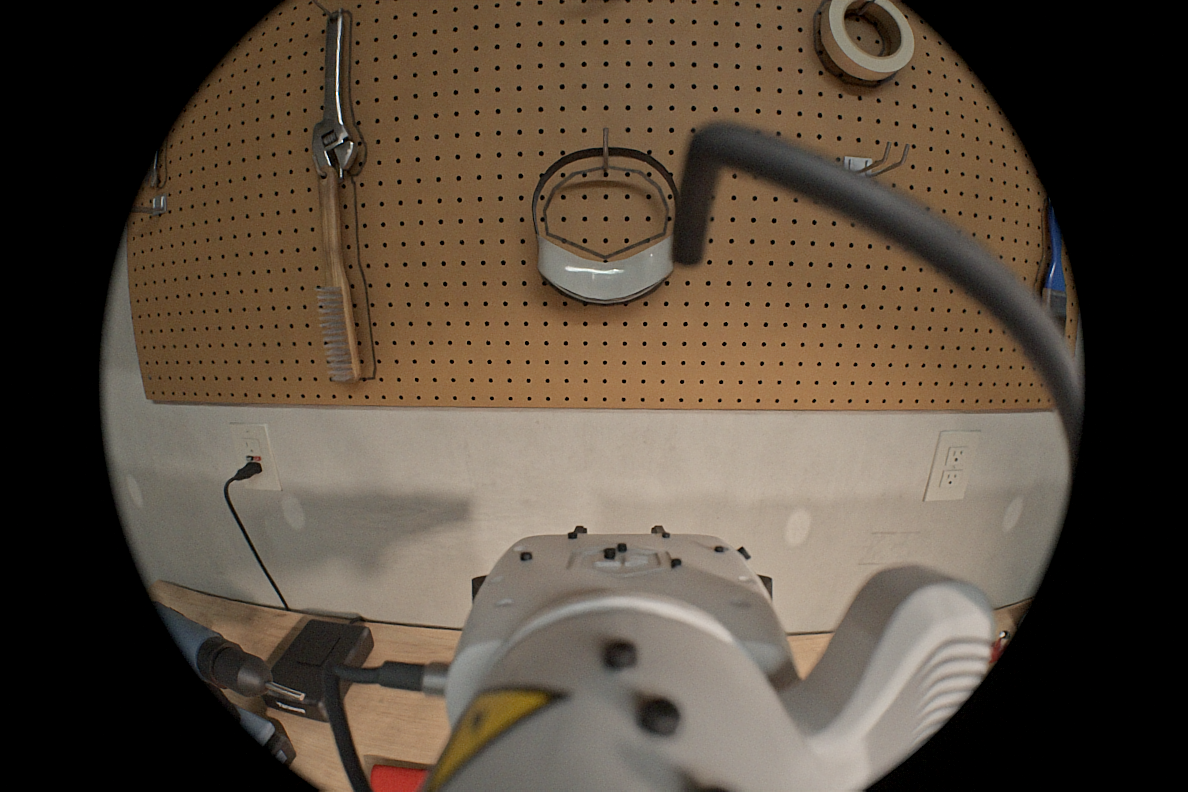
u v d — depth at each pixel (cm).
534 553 16.5
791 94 45.9
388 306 54.3
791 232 50.1
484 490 63.4
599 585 12.7
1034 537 63.0
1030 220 47.6
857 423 58.5
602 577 13.4
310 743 45.3
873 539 63.4
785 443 59.7
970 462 59.0
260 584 71.0
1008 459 59.2
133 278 54.3
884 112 45.8
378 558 67.7
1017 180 46.4
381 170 49.9
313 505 65.6
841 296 51.8
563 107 47.4
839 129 46.7
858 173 5.1
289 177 50.3
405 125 48.4
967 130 45.4
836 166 5.1
